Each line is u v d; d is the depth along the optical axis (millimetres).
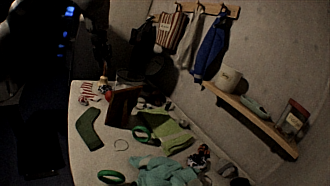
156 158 322
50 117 1163
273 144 298
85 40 825
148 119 528
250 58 387
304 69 211
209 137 523
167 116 591
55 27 4275
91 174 248
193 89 621
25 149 477
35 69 1821
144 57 941
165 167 280
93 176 246
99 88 603
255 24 348
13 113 363
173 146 431
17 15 187
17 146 538
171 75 754
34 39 2223
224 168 352
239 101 358
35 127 901
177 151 442
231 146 443
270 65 324
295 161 163
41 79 1672
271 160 290
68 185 641
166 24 650
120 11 854
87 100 506
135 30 878
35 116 1016
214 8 475
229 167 352
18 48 978
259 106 343
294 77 248
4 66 237
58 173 679
